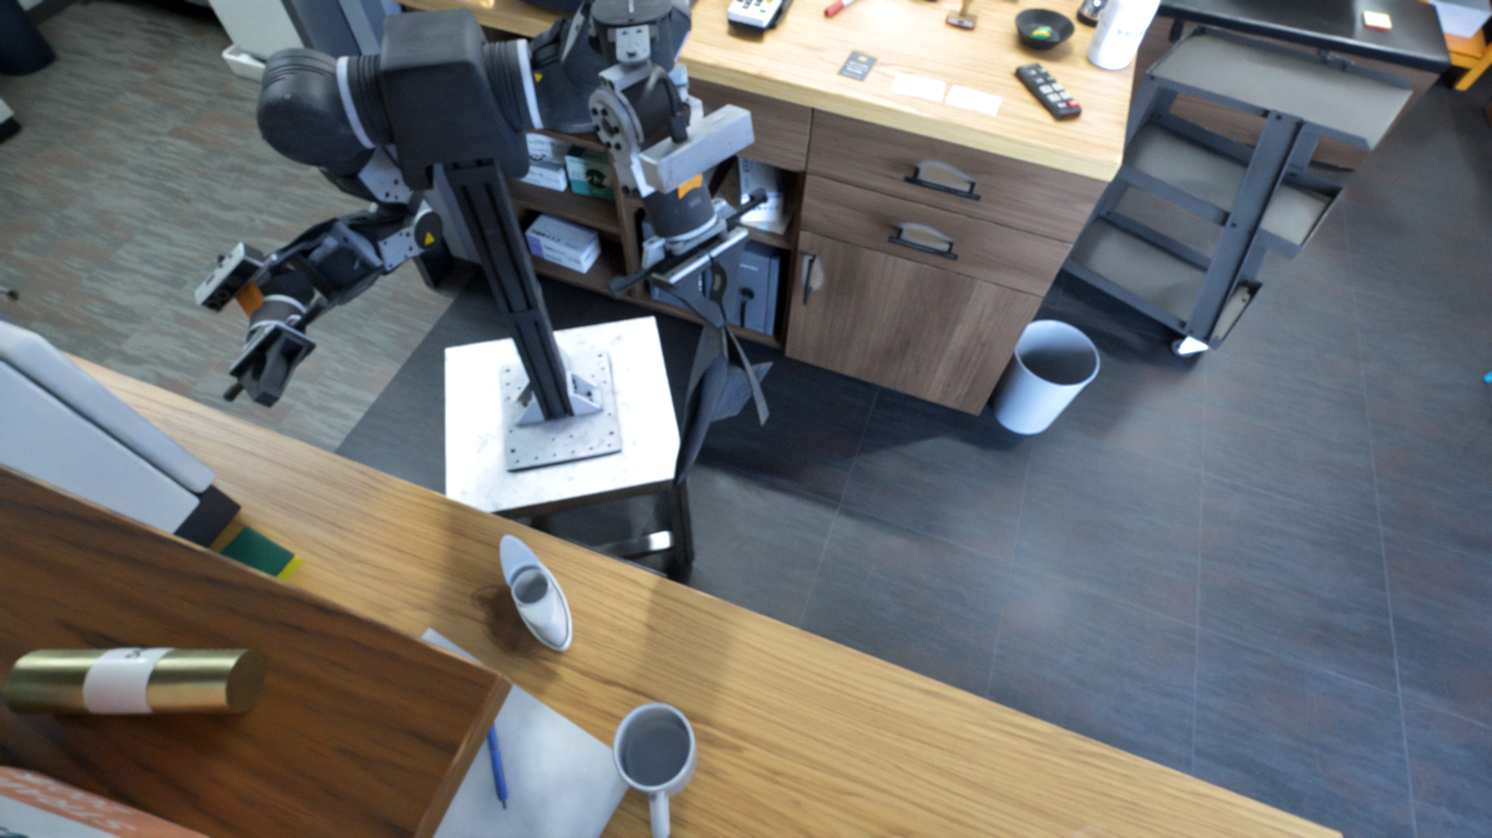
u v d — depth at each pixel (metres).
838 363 1.994
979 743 0.791
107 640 0.331
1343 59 1.697
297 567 0.873
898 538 1.831
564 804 0.748
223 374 2.040
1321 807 1.529
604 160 1.881
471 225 0.993
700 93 1.449
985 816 0.753
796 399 2.049
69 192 2.414
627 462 1.391
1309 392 2.113
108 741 0.309
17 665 0.301
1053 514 1.879
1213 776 1.556
